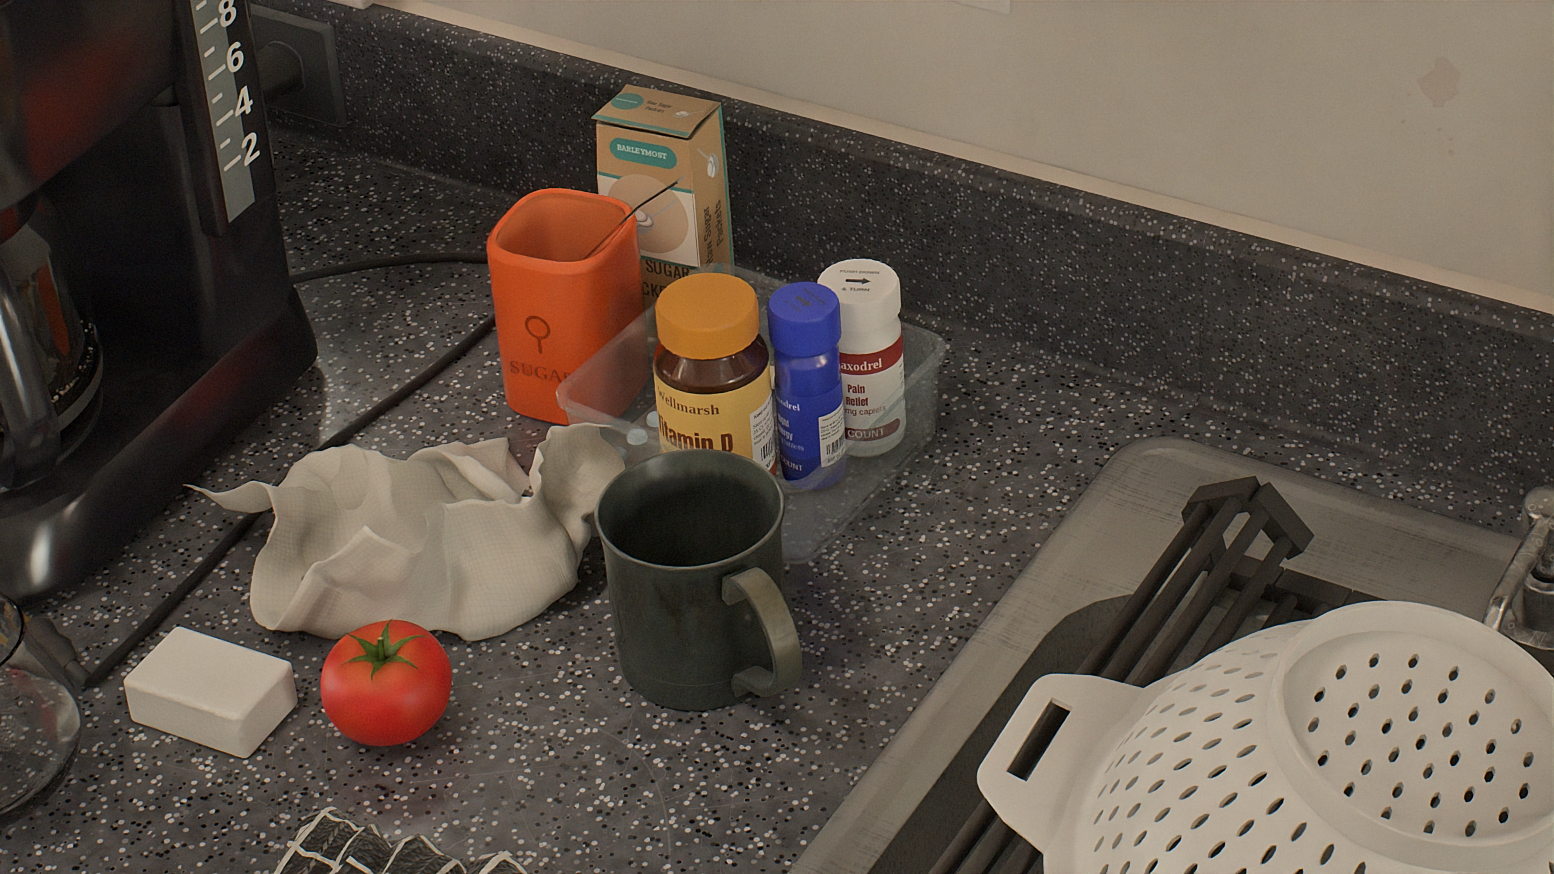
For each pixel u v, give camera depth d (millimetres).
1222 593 1420
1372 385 1494
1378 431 1505
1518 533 1452
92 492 1457
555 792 1327
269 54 1777
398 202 1753
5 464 1404
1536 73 1390
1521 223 1431
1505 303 1446
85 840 1313
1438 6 1400
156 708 1362
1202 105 1495
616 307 1533
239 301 1547
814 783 1325
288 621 1399
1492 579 1420
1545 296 1440
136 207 1514
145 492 1487
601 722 1364
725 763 1338
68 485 1455
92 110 1401
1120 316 1557
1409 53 1420
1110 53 1509
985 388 1572
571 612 1431
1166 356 1553
